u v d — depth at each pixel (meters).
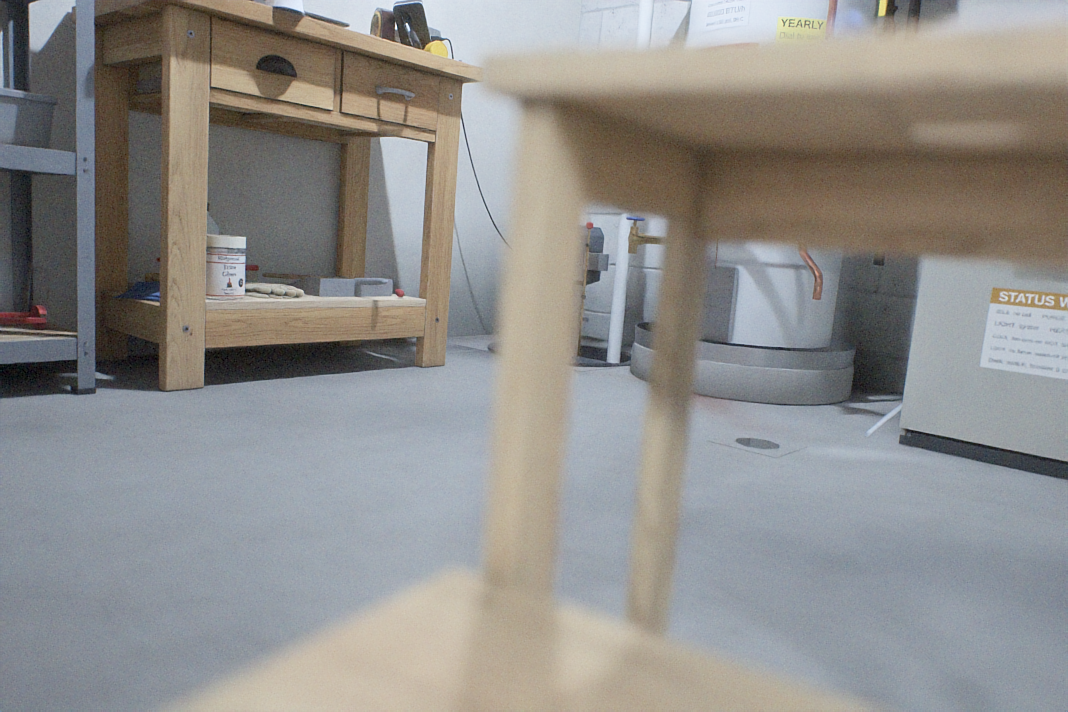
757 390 2.248
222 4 1.732
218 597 0.883
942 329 1.802
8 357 1.627
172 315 1.808
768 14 2.188
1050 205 0.436
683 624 0.906
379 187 2.732
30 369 1.951
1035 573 1.145
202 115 1.788
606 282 3.337
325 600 0.896
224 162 2.319
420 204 2.875
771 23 2.187
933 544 1.230
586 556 1.078
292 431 1.581
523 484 0.391
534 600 0.378
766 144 0.469
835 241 0.494
